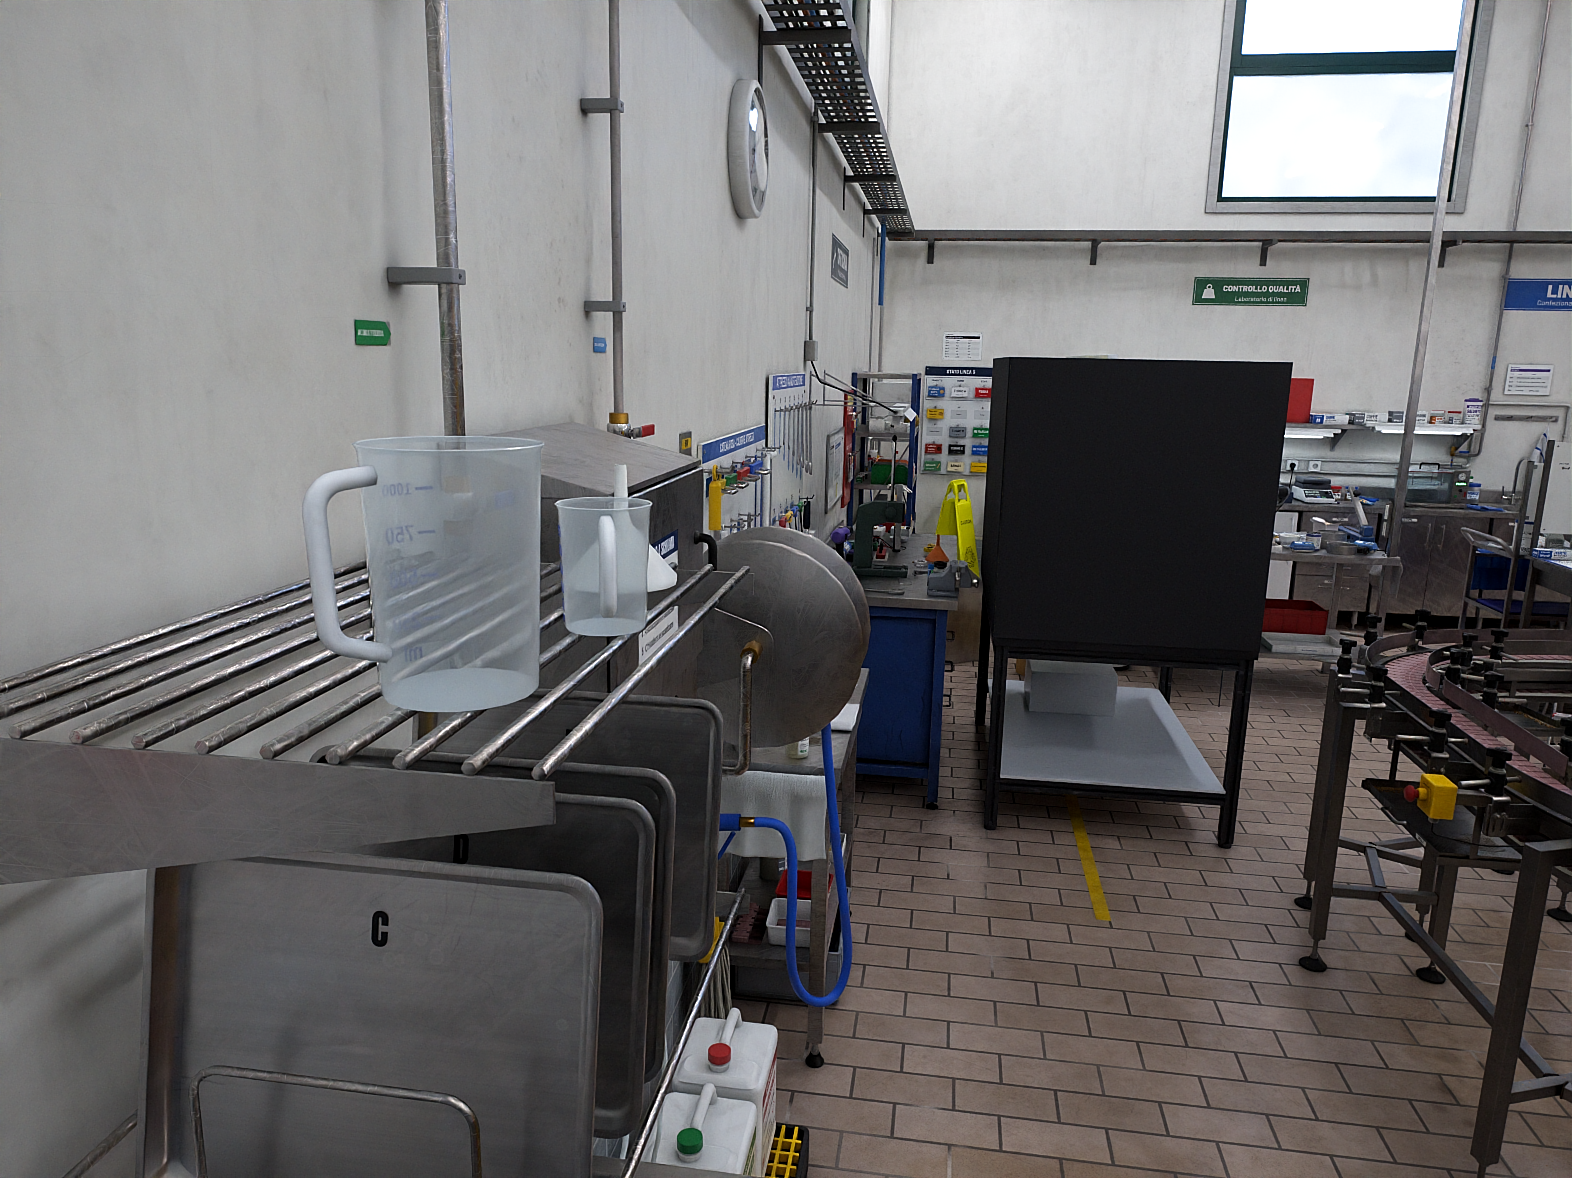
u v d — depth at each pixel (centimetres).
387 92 110.8
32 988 72.4
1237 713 409.3
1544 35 728.5
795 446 400.3
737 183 274.9
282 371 95.8
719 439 272.7
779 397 357.4
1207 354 806.0
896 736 452.5
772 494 353.4
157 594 82.0
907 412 461.0
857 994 318.7
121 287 76.9
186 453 84.3
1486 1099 239.5
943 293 825.8
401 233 115.0
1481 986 329.5
